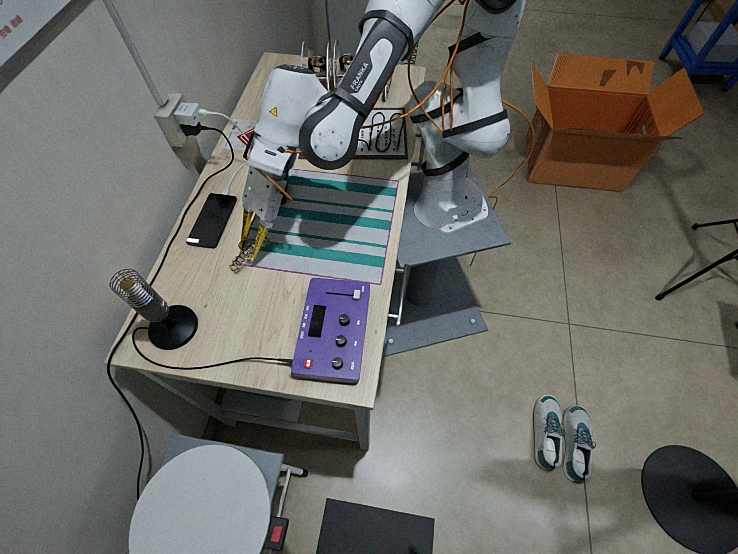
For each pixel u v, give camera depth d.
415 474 1.372
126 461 0.971
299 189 1.037
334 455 1.404
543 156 1.893
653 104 1.839
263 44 1.416
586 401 1.493
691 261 1.804
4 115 0.579
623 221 1.922
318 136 0.656
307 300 0.833
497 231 1.191
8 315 0.626
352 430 1.446
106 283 0.824
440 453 1.405
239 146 1.121
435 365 1.566
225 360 0.805
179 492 0.893
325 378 0.765
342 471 1.378
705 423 1.451
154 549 0.839
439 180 1.054
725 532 1.271
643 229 1.897
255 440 1.430
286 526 0.882
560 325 1.649
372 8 0.637
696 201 1.983
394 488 1.350
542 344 1.608
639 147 1.776
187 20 0.970
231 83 1.227
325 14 2.130
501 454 1.402
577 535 1.280
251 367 0.798
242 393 1.337
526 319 1.664
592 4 2.949
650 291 1.728
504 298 1.715
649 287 1.738
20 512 0.697
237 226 0.978
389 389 1.520
